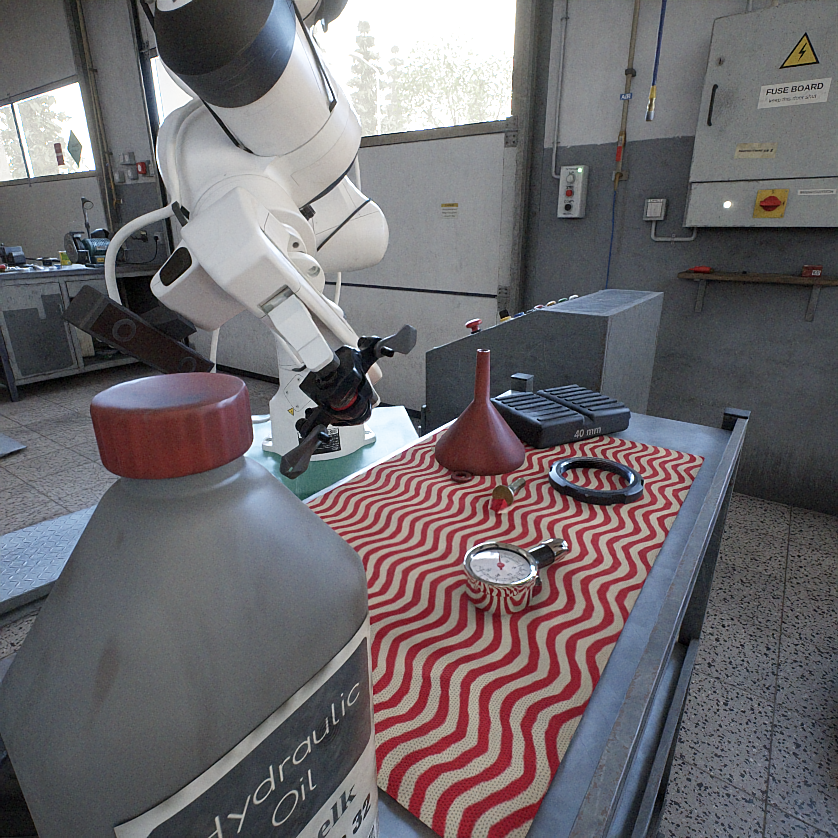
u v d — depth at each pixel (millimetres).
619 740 269
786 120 1822
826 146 1781
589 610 386
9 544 1909
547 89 2389
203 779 131
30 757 118
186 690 125
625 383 1125
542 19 2320
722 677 1417
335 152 443
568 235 2518
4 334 3514
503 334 1058
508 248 2646
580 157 2391
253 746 143
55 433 3088
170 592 124
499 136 2517
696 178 2019
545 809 256
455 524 498
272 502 147
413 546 464
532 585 379
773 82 1814
